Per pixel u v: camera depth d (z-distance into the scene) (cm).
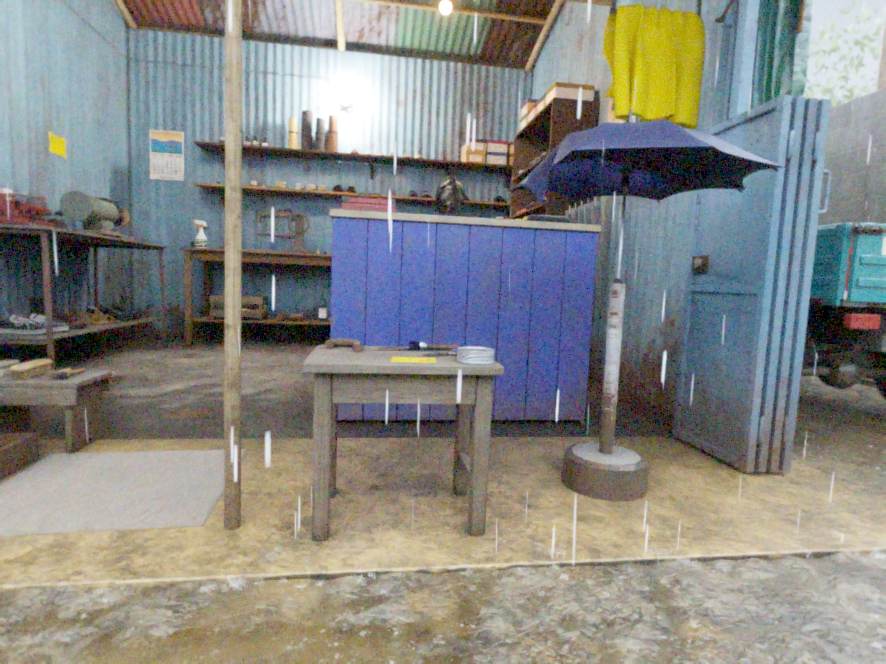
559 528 128.4
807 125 160.4
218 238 461.9
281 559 109.2
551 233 217.3
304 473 157.4
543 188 148.7
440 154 482.4
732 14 207.7
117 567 103.9
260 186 462.1
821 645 91.7
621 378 302.1
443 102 477.7
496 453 183.3
